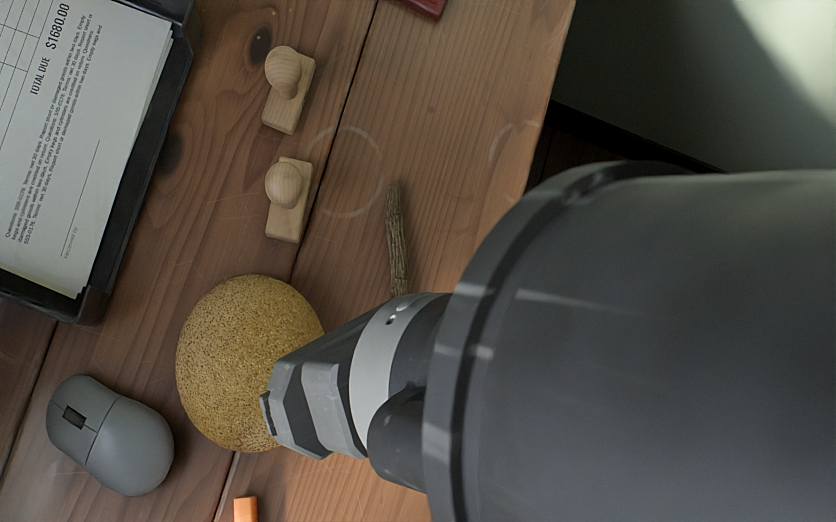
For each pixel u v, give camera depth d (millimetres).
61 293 706
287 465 705
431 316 411
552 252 153
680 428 109
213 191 735
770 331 103
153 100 739
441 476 158
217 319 656
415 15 777
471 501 154
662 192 148
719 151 1408
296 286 729
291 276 733
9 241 707
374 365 428
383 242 741
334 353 485
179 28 751
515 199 757
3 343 701
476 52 776
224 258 727
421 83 767
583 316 134
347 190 746
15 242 707
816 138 1249
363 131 755
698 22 1086
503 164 761
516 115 770
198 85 749
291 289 686
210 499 695
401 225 732
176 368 669
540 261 154
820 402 93
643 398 116
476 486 152
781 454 95
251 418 649
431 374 163
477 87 771
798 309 102
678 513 106
